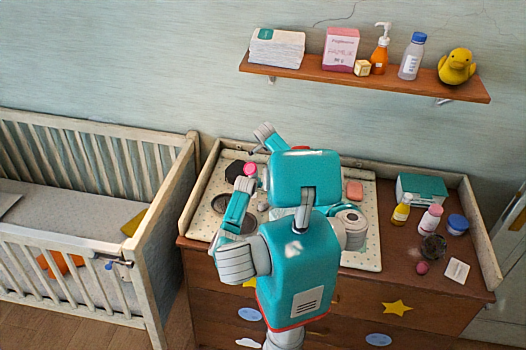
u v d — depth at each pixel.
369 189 1.523
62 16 1.423
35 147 1.915
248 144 1.627
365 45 1.293
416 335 1.419
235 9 1.292
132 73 1.530
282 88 1.453
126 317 1.504
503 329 1.877
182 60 1.452
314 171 0.763
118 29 1.416
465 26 1.199
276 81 1.439
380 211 1.467
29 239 1.237
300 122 1.538
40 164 1.993
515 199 1.369
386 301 1.312
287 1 1.245
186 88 1.530
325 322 1.474
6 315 1.953
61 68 1.576
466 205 1.469
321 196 0.758
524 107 1.334
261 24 1.309
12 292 1.571
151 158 1.819
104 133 1.712
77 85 1.617
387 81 1.211
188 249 1.321
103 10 1.379
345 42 1.177
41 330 1.905
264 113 1.541
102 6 1.370
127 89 1.585
